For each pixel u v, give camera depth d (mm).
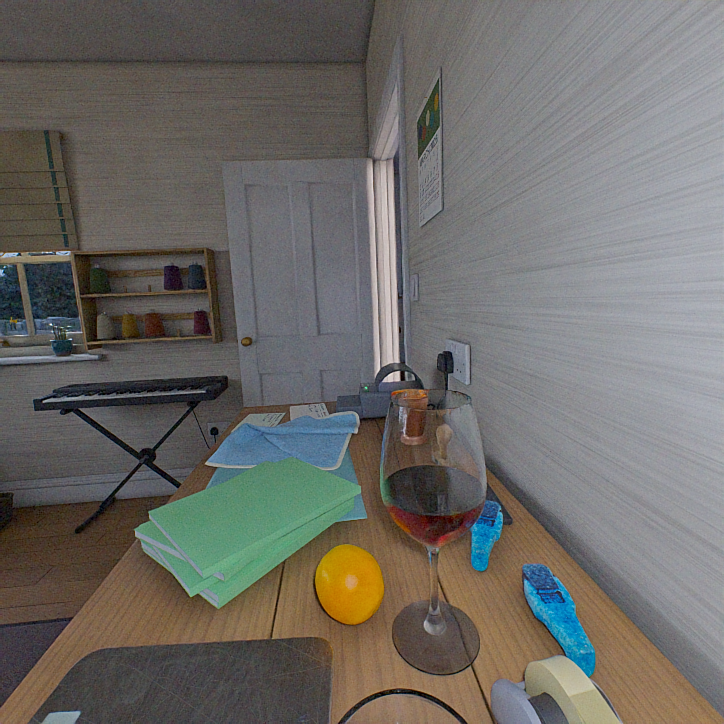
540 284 527
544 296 518
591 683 233
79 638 366
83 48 2031
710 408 298
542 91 497
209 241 2326
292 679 299
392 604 390
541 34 492
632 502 382
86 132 2188
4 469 2406
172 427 2293
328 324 2267
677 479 330
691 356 311
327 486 550
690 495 319
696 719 275
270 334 2258
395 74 1376
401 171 1328
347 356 2287
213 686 296
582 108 423
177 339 2252
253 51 2116
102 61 2144
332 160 2129
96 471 2458
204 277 2283
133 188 2249
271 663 313
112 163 2222
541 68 496
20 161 2139
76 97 2160
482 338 740
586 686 231
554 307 497
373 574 361
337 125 2298
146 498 2471
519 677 311
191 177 2268
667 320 331
